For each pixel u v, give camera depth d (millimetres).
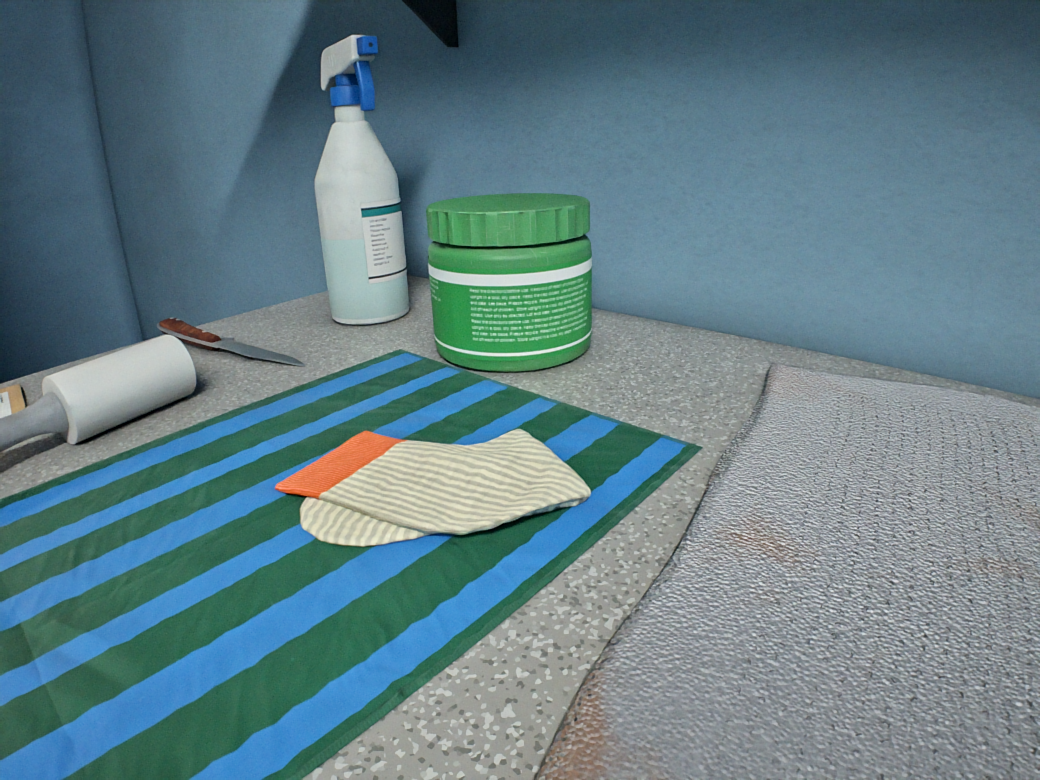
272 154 1027
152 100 1300
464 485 339
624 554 295
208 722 209
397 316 669
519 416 438
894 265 478
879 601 243
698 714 200
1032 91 376
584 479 358
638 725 197
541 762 195
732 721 196
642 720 199
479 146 726
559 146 654
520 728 208
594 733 195
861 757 179
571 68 614
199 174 1237
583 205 504
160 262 1534
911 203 455
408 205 839
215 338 595
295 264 1081
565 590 274
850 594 249
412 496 333
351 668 234
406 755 199
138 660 235
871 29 432
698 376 495
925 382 466
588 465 372
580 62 605
